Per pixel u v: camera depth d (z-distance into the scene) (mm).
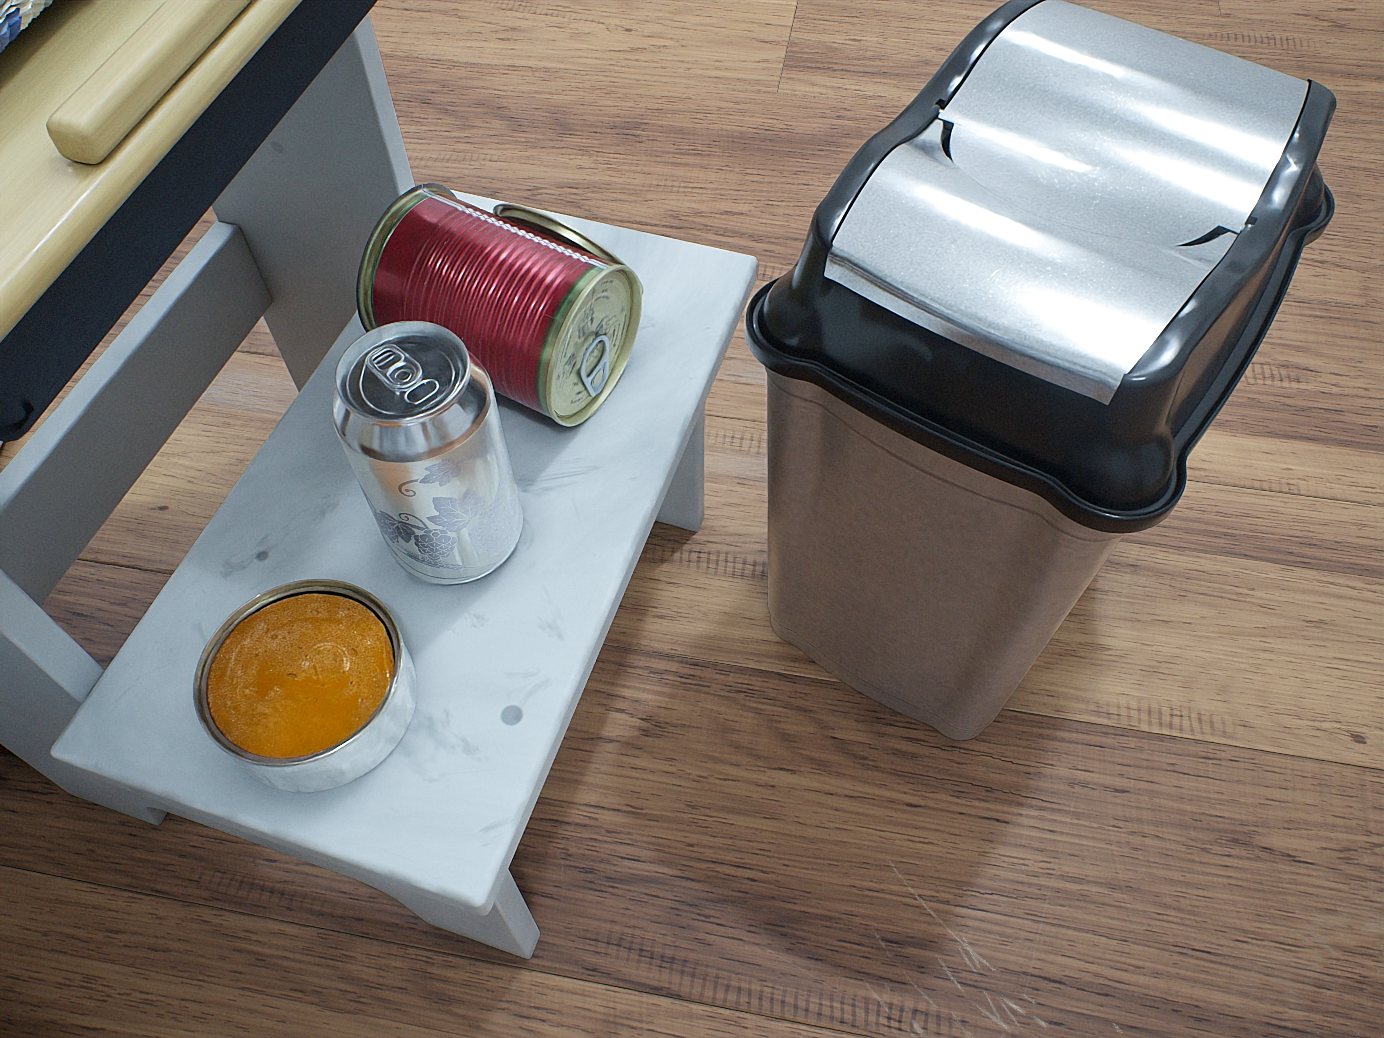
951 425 487
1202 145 506
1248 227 483
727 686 758
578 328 525
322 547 528
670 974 651
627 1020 637
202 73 237
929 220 471
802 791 714
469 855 443
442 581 502
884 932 663
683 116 1123
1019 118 531
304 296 748
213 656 460
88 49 240
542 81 1160
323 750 437
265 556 526
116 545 831
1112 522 461
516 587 514
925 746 731
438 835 448
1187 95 518
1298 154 494
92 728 476
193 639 501
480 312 516
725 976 650
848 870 685
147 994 649
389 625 468
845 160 1079
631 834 700
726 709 748
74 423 615
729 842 696
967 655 637
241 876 687
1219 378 505
